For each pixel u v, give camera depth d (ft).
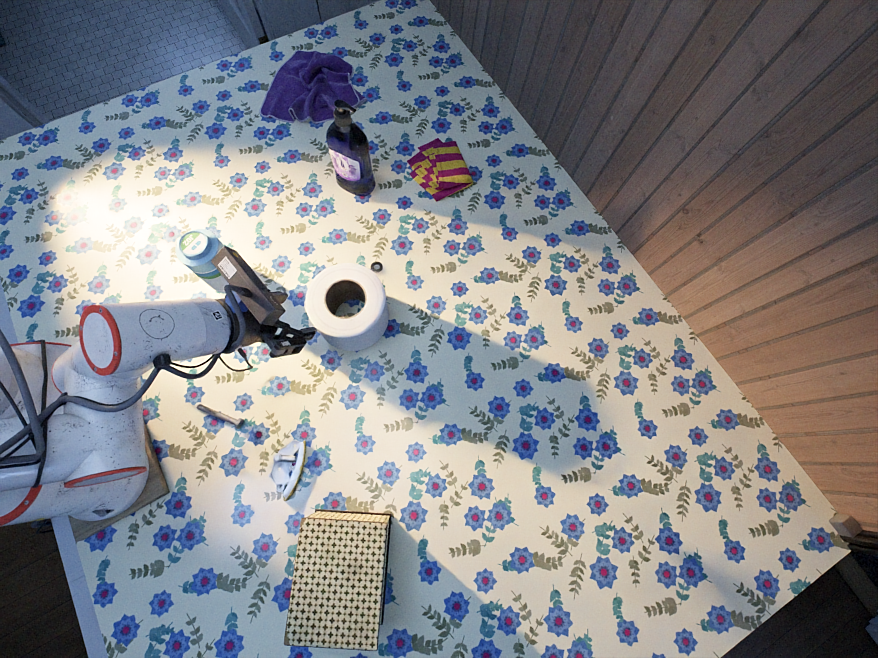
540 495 2.583
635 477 2.630
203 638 2.306
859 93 1.602
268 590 2.386
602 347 2.895
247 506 2.521
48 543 4.560
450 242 3.123
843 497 2.507
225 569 2.413
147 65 6.730
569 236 3.166
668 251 2.806
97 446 1.550
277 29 5.173
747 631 2.382
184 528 2.475
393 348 2.854
